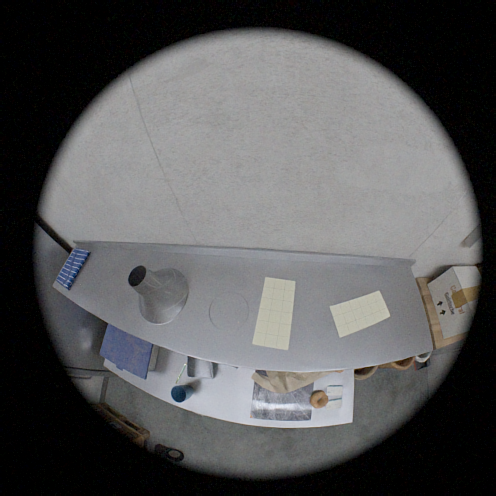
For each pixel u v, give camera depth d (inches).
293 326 11.22
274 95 4.90
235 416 19.76
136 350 22.97
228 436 35.00
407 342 8.87
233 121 6.09
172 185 9.51
